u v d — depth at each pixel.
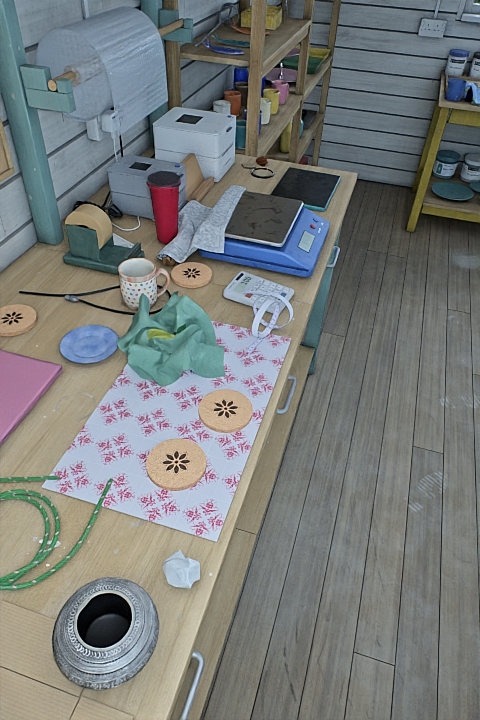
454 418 2.190
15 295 1.206
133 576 0.736
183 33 1.620
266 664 1.478
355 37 3.338
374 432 2.118
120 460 0.877
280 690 1.432
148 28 1.633
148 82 1.742
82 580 0.729
